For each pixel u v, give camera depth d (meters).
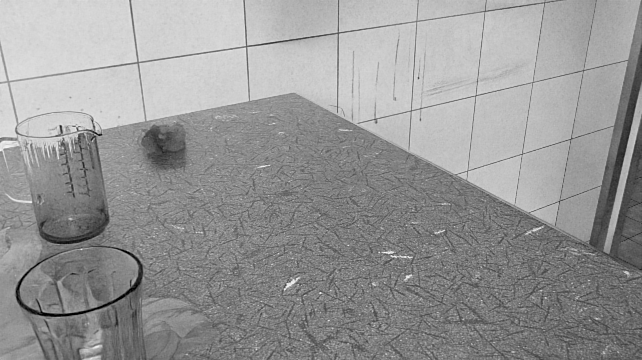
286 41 1.186
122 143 0.985
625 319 0.591
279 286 0.641
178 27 1.065
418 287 0.639
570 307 0.608
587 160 1.881
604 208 1.985
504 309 0.606
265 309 0.607
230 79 1.153
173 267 0.673
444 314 0.599
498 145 1.633
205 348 0.557
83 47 0.995
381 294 0.628
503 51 1.512
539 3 1.518
